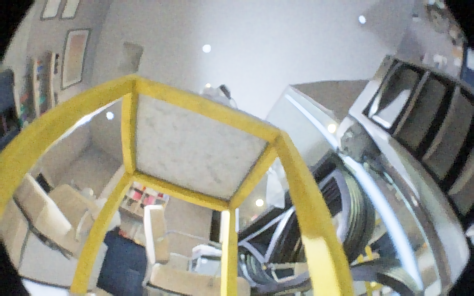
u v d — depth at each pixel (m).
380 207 0.419
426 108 0.160
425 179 0.141
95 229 0.241
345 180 0.493
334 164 0.572
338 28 1.352
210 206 0.534
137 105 0.336
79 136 1.900
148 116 0.358
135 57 1.600
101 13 0.877
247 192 0.484
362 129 0.485
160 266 0.483
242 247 1.054
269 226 0.800
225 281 0.315
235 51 1.693
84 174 1.946
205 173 0.479
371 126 0.347
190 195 0.511
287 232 0.712
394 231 0.304
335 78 1.836
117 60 1.555
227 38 1.583
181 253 2.157
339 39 1.457
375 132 0.331
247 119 0.337
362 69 1.671
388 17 0.892
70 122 0.119
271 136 0.362
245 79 1.925
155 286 1.267
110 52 1.449
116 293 0.750
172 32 1.469
